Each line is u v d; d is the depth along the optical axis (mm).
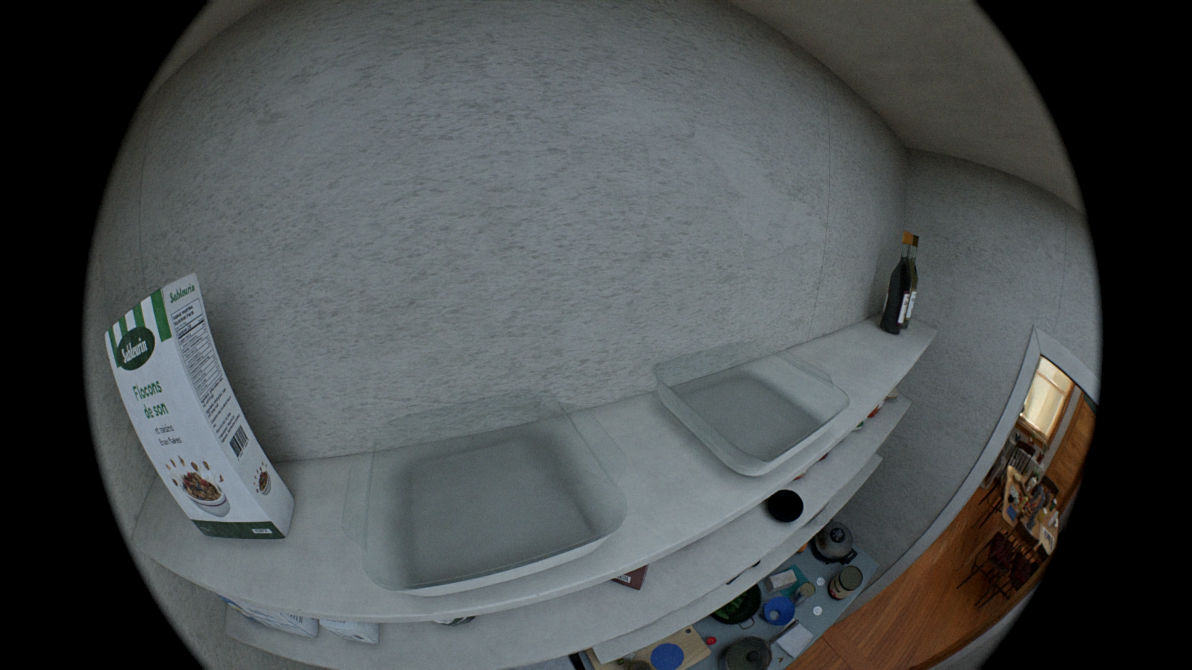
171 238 113
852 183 519
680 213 386
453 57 218
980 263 454
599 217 349
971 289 511
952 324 610
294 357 261
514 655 310
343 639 244
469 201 290
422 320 316
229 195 158
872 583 819
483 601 189
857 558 898
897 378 448
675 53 293
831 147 454
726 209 411
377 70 191
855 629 928
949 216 538
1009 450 1077
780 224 464
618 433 392
